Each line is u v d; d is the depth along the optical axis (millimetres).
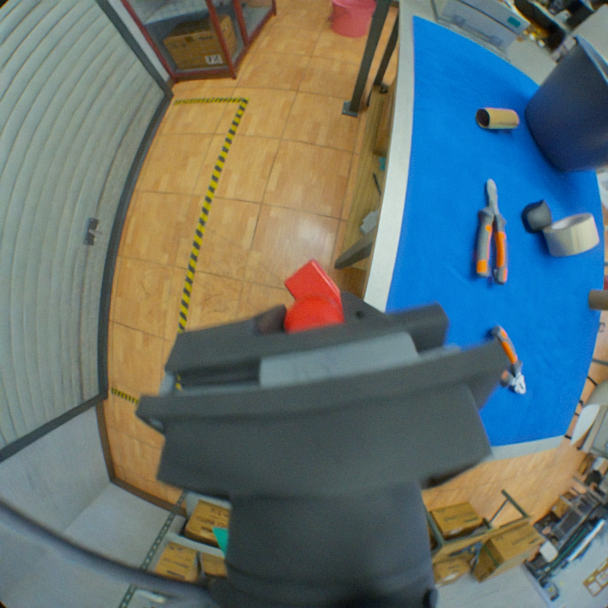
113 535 765
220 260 1174
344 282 1187
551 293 342
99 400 1125
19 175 387
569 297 344
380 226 334
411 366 50
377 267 338
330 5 1013
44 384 690
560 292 342
